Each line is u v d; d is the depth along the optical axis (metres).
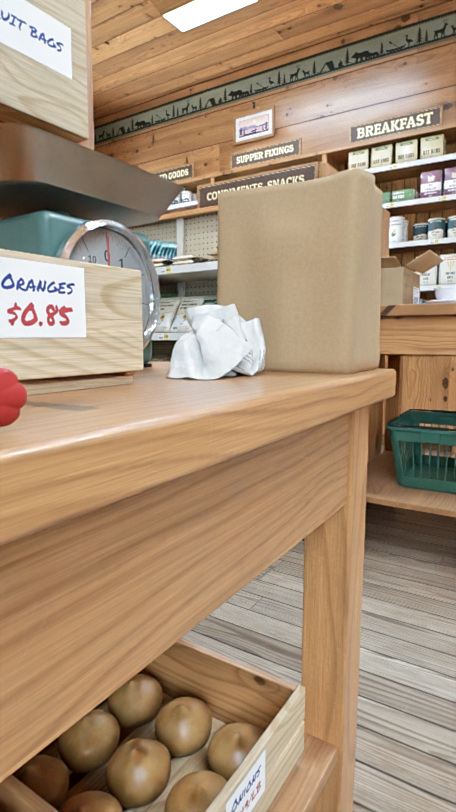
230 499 0.359
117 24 3.564
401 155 3.294
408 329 1.563
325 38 3.721
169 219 2.429
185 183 4.243
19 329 0.319
